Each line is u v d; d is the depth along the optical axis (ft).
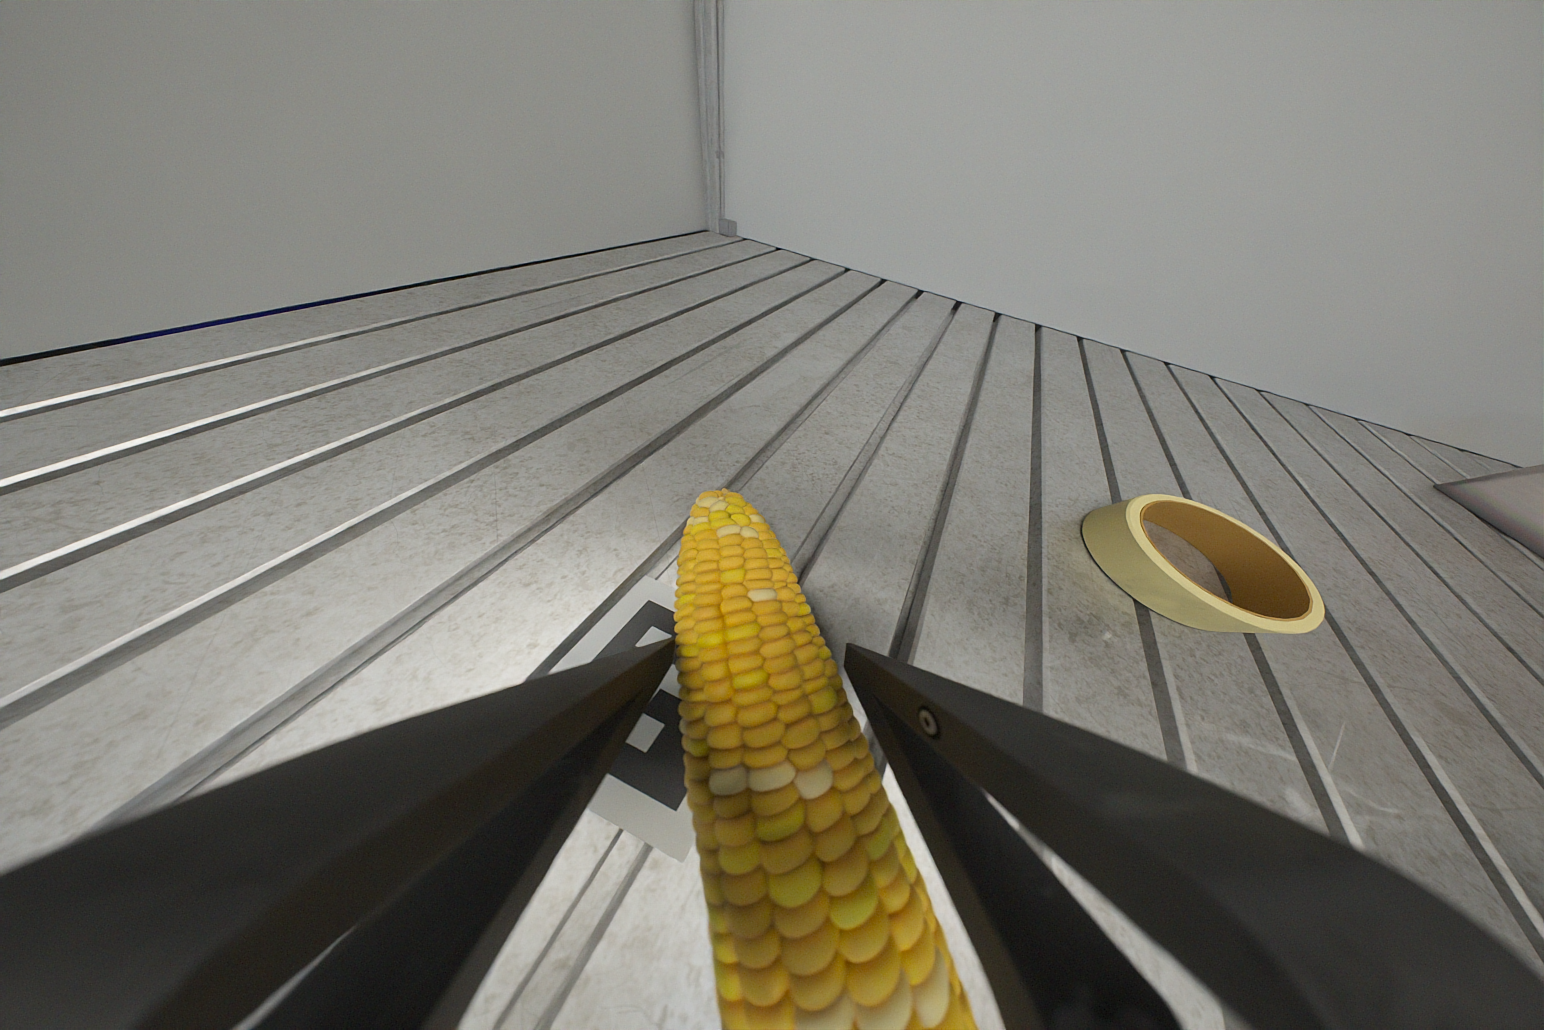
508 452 0.506
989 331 1.234
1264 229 0.872
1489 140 0.670
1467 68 0.623
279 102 0.504
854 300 1.162
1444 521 0.776
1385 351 0.977
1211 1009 0.248
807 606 0.304
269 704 0.276
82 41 0.389
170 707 0.266
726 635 0.249
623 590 0.395
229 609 0.313
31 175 0.405
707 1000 0.218
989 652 0.400
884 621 0.405
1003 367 0.955
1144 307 1.102
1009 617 0.435
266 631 0.306
